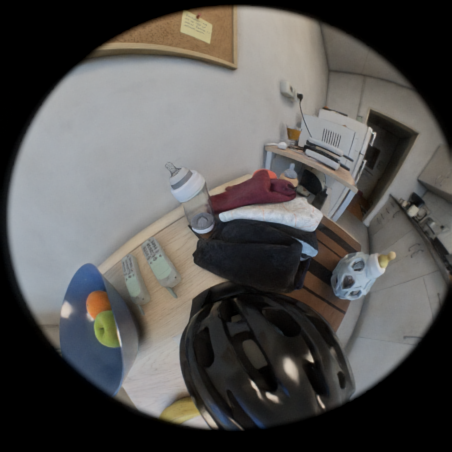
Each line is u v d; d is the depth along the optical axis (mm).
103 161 86
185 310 133
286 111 331
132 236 236
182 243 236
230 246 167
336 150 228
